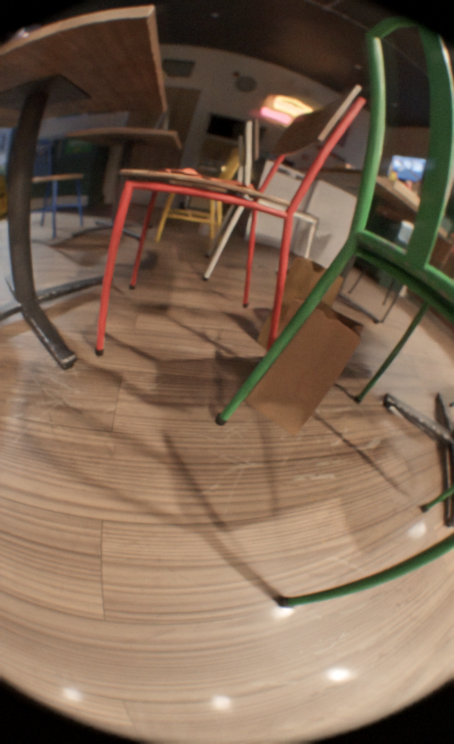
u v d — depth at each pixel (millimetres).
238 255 1650
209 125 2015
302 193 407
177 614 220
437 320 2250
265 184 659
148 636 176
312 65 1311
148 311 805
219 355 717
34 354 523
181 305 889
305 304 351
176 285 1014
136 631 178
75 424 427
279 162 606
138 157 2492
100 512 319
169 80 1678
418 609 202
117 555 273
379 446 582
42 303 695
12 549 199
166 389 568
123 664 118
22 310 580
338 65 1098
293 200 420
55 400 451
